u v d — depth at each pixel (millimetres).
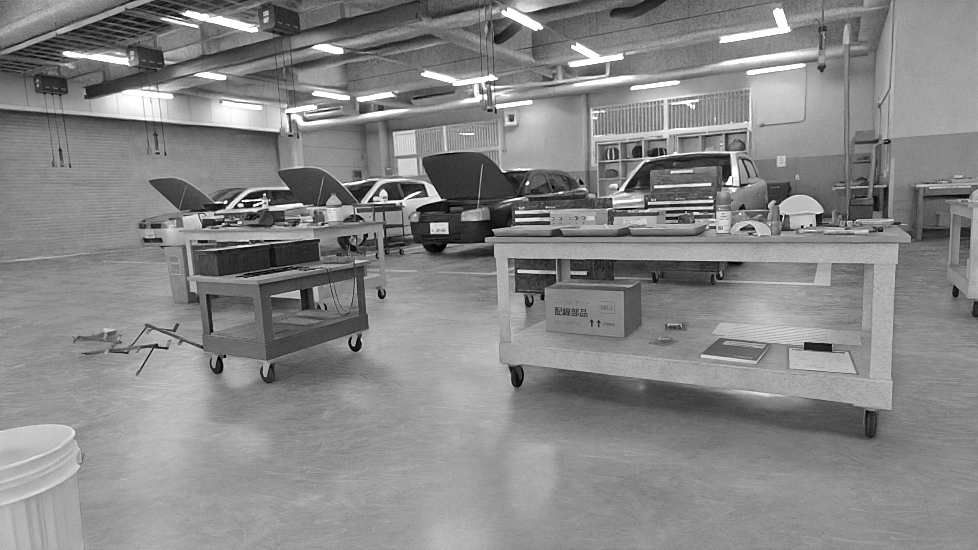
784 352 2367
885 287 1956
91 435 2451
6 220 12476
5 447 1565
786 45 13952
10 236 12549
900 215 8857
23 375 3428
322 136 18727
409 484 1903
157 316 5142
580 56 12623
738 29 11028
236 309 5309
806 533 1539
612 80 12516
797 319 3926
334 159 19199
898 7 8536
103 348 4019
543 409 2508
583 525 1624
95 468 2131
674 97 15518
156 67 10104
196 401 2822
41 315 5472
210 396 2887
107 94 12297
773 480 1821
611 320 2742
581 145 16616
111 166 14289
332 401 2732
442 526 1651
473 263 8074
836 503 1675
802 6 10574
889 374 1983
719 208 2205
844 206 13903
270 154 18312
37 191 12971
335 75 15773
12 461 1575
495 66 13776
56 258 12654
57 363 3669
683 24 11620
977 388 2518
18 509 1366
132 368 3470
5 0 9234
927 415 2259
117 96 13374
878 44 12470
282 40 9553
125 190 14574
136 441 2364
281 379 3114
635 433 2218
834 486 1768
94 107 12966
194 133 16137
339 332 3398
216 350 3166
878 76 12174
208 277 3082
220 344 3140
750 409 2401
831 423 2226
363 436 2309
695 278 5867
